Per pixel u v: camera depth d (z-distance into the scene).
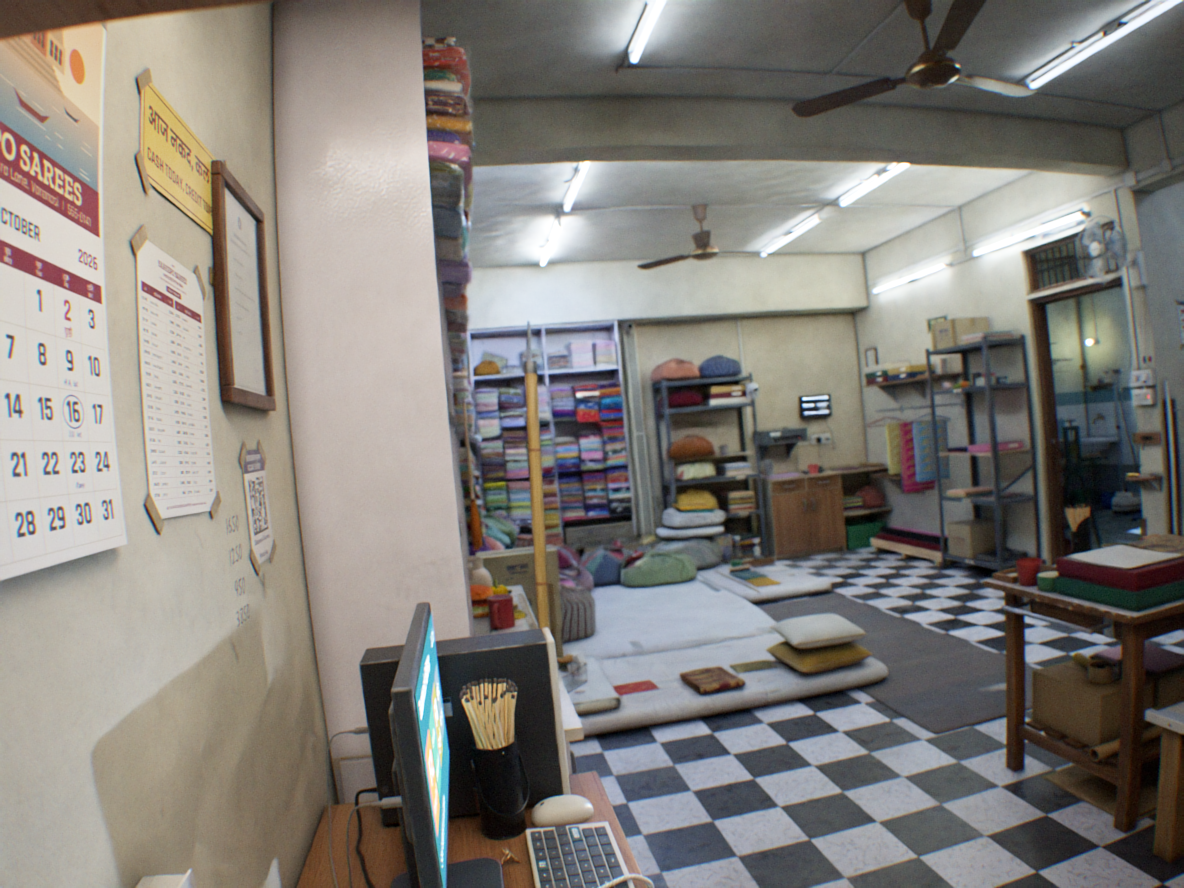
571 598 4.684
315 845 1.129
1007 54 3.188
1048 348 5.255
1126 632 1.974
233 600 0.947
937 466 5.994
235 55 1.104
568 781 1.238
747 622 4.772
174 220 0.830
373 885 0.997
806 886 2.028
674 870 2.203
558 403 6.941
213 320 0.967
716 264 7.229
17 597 0.457
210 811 0.751
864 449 7.858
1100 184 4.394
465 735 1.207
